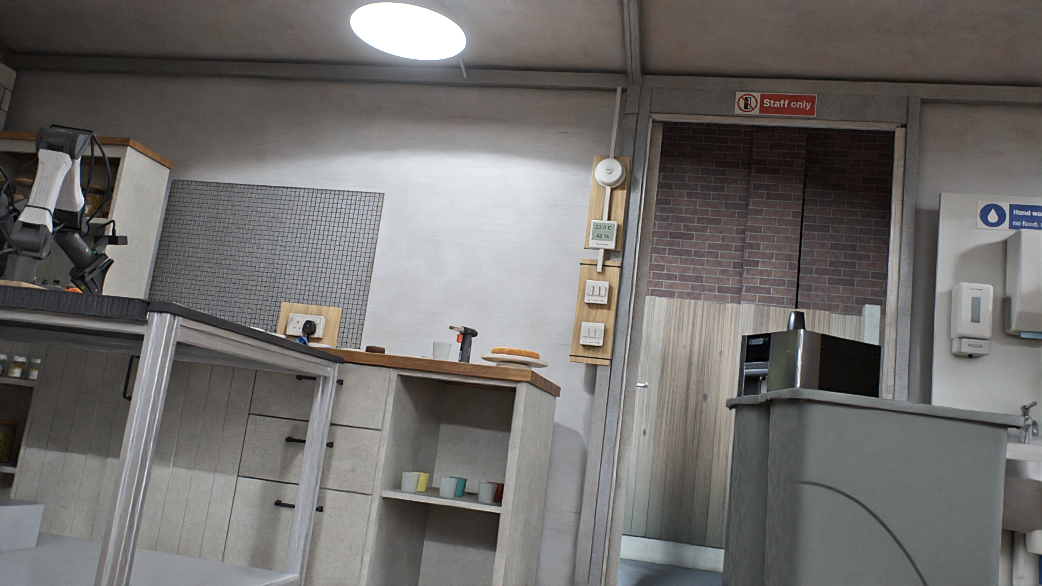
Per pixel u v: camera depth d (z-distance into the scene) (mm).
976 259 3018
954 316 2941
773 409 2016
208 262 3728
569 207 3466
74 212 2294
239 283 3680
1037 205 3013
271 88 3845
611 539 3204
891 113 3240
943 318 3000
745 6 3124
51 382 3004
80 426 2948
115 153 3497
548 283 3420
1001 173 3174
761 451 2118
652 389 6369
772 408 2027
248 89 3868
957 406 2936
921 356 3102
